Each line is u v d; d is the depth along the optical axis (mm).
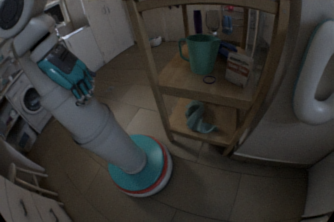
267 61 207
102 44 1855
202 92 366
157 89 447
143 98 1132
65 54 99
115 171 533
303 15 65
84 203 491
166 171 547
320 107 120
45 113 1136
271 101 261
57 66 90
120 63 1902
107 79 1578
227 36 1710
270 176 444
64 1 1080
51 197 461
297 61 142
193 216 425
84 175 650
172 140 770
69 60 105
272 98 256
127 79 1448
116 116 1026
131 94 1211
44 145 886
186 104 757
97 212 456
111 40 2015
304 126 221
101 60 1947
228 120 617
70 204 463
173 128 651
